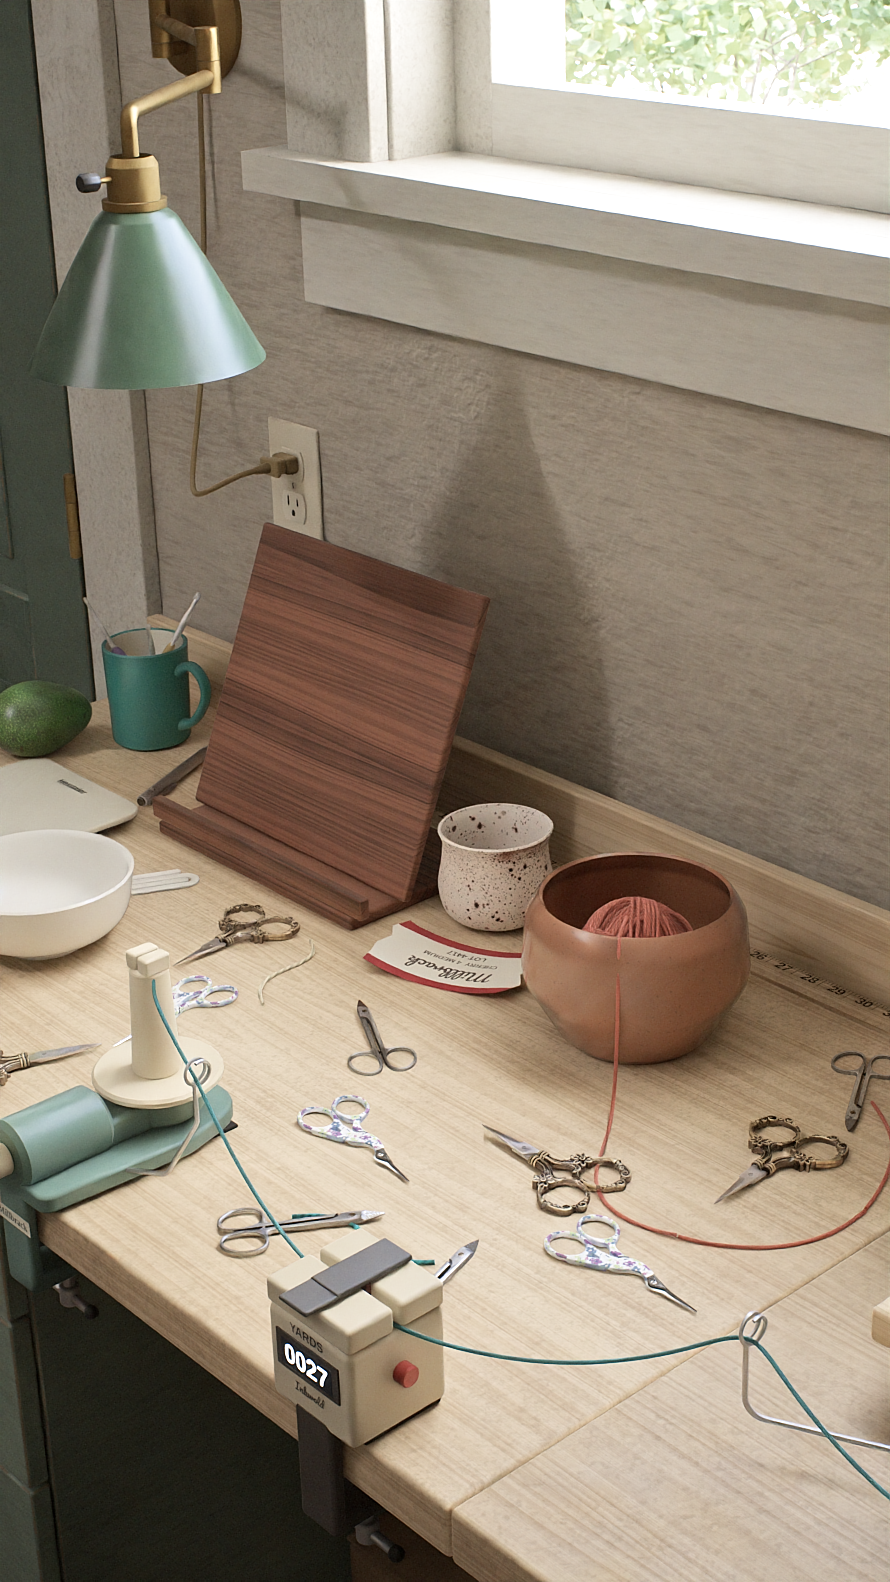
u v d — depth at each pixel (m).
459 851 1.775
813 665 1.692
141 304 1.635
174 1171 1.513
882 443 1.585
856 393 1.566
